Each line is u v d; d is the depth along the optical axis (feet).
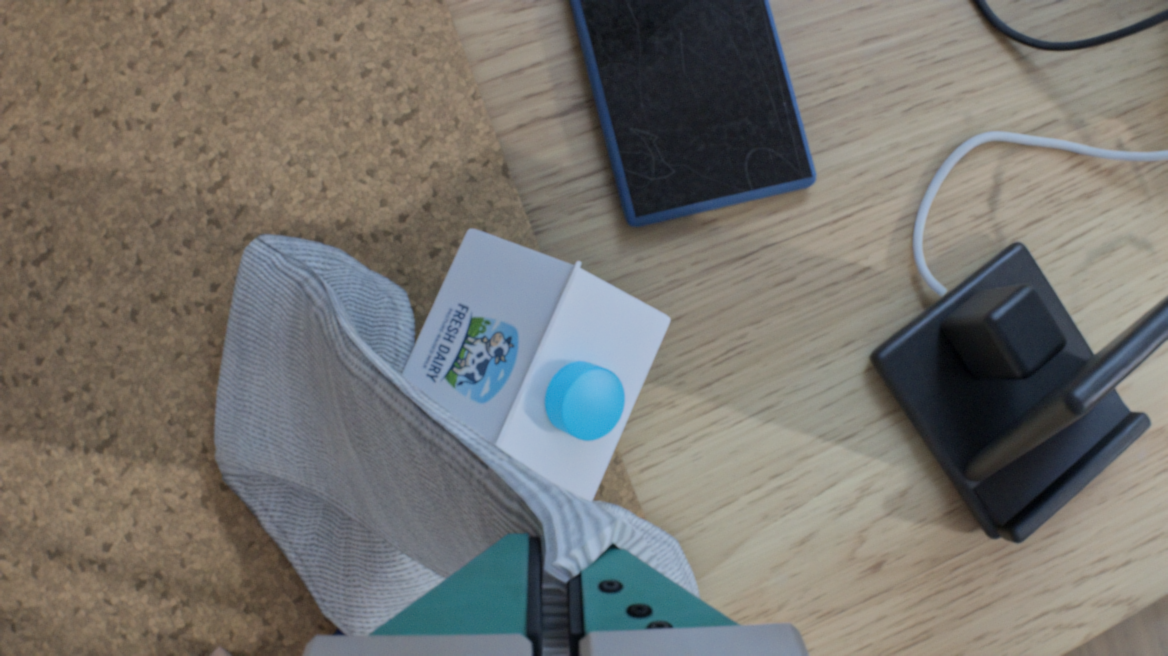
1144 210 1.278
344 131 1.087
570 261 1.138
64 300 1.021
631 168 1.124
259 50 1.075
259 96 1.072
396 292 1.051
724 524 1.152
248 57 1.072
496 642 0.400
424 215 1.098
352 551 0.991
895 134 1.218
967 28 1.245
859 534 1.180
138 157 1.044
